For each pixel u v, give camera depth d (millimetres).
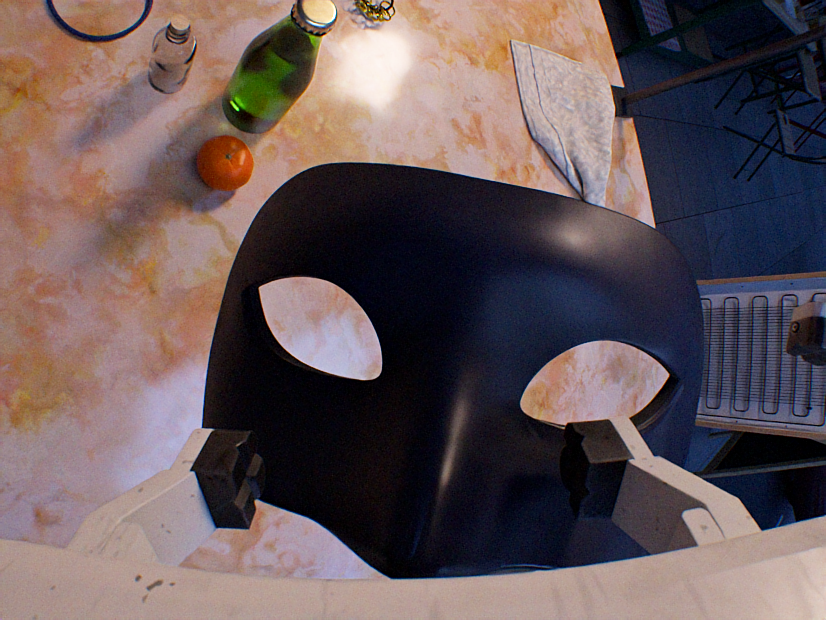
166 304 396
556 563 103
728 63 618
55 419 335
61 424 338
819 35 503
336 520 100
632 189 822
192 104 408
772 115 4127
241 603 53
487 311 115
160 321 393
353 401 119
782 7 1669
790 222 4194
